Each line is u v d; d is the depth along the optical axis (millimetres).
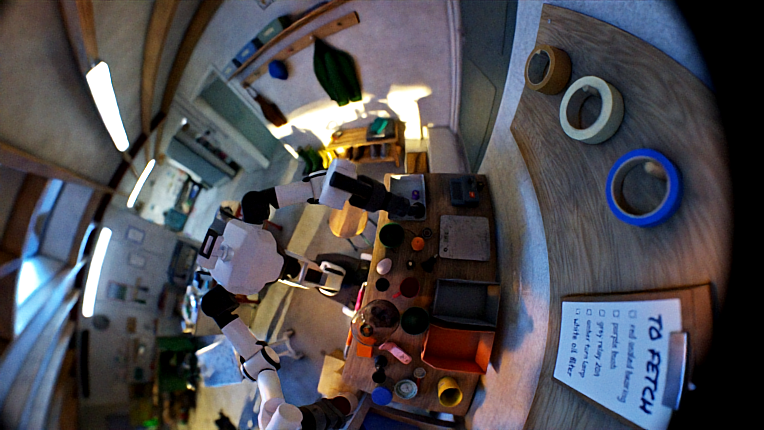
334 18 773
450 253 584
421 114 1437
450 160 1283
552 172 191
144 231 1804
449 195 702
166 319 1760
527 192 315
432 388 379
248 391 1369
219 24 760
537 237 260
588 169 92
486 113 601
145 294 1684
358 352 554
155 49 486
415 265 653
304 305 1679
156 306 1827
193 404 1505
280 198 596
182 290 2243
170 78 1199
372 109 1578
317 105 1686
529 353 169
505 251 435
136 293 1525
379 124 1579
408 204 417
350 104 1586
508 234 427
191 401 1557
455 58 748
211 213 3994
